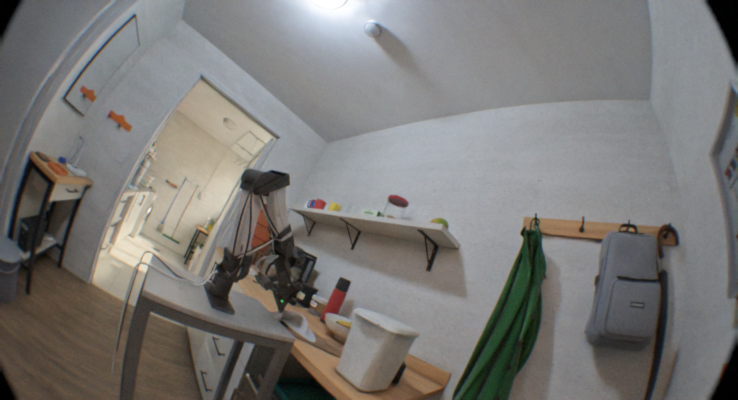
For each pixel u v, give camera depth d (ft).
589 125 2.579
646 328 0.802
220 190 14.125
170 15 3.642
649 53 1.158
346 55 4.528
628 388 0.831
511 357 1.756
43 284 1.485
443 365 2.561
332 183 6.771
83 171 2.965
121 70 3.269
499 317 2.200
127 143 4.050
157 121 4.565
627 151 1.961
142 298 1.078
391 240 4.302
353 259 4.680
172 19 3.901
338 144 7.888
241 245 2.013
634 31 1.139
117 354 2.310
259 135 10.370
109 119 3.546
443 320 2.924
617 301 1.158
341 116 6.712
